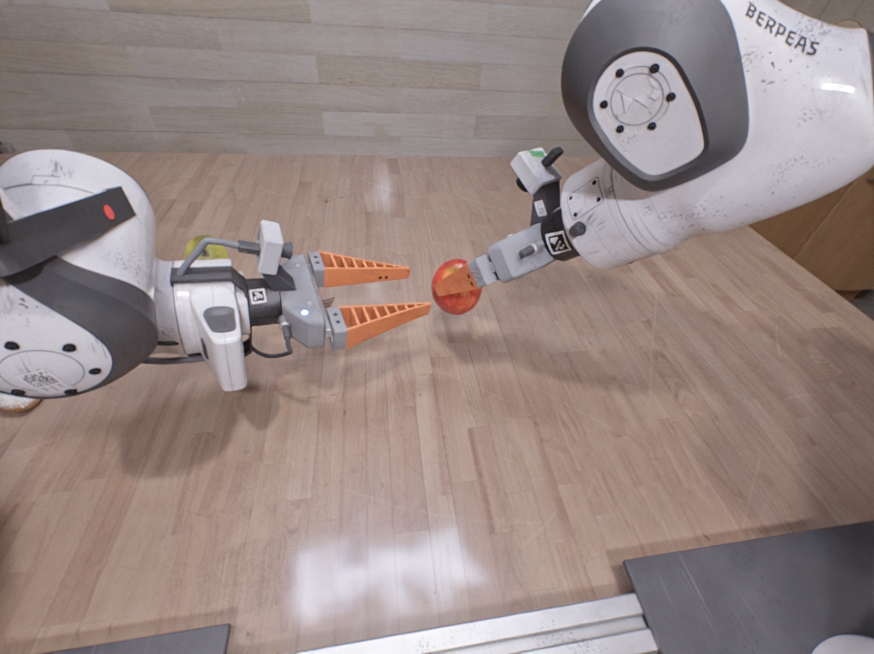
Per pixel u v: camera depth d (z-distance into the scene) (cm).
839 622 33.1
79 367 23.2
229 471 43.3
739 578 34.9
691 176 24.2
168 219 78.1
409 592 36.4
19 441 44.0
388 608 35.5
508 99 103.2
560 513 42.5
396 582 36.9
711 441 50.3
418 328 61.2
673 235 29.0
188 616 34.1
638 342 62.4
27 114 90.1
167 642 29.2
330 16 86.4
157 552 37.3
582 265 76.7
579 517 42.4
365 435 47.5
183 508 40.2
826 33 20.1
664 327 65.4
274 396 50.5
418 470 44.8
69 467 42.4
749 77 20.5
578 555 39.7
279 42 88.2
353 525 40.2
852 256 175.3
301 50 89.7
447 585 37.0
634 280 74.3
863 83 19.4
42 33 81.4
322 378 53.1
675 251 82.8
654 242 29.7
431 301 65.9
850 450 50.8
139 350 25.8
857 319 70.5
